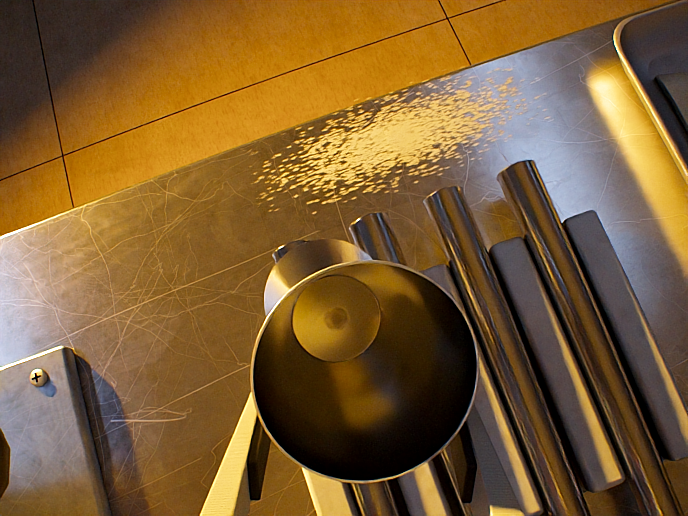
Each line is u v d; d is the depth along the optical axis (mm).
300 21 1314
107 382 273
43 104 1313
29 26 1375
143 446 264
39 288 288
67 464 255
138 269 286
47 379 265
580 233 251
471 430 118
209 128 1262
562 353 239
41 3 1390
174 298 281
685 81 281
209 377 270
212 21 1333
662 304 263
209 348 273
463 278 246
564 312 241
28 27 1374
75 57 1339
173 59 1315
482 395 237
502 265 250
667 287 264
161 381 271
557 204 278
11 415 262
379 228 251
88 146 1276
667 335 259
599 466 227
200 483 258
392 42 1281
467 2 1294
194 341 275
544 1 1281
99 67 1326
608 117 288
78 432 258
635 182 278
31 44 1360
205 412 266
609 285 244
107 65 1326
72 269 289
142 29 1344
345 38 1293
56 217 297
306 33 1304
